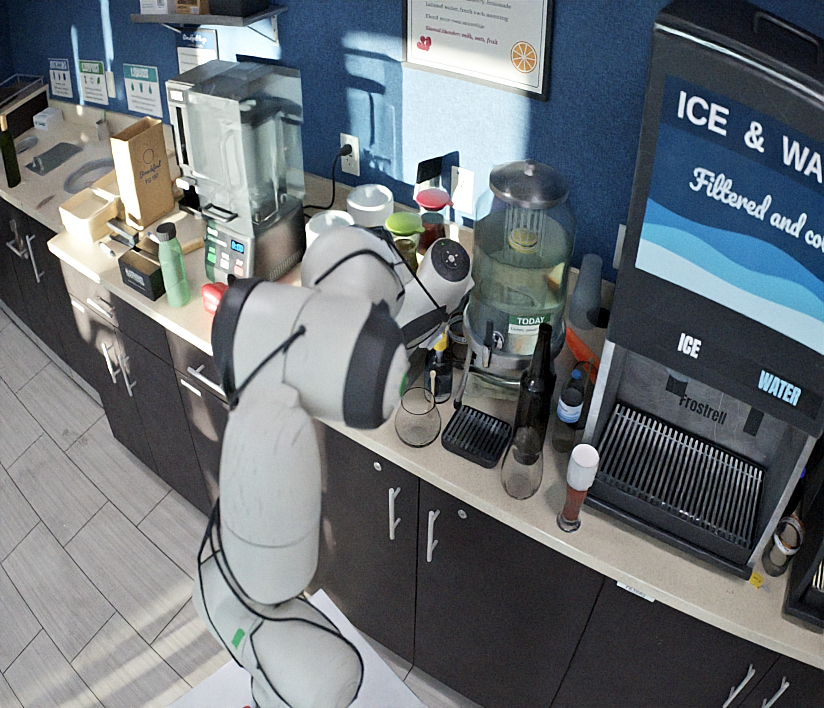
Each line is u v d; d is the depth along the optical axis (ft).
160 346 5.818
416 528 4.689
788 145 2.112
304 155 6.688
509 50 4.787
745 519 3.503
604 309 5.344
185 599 6.791
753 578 3.343
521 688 5.006
